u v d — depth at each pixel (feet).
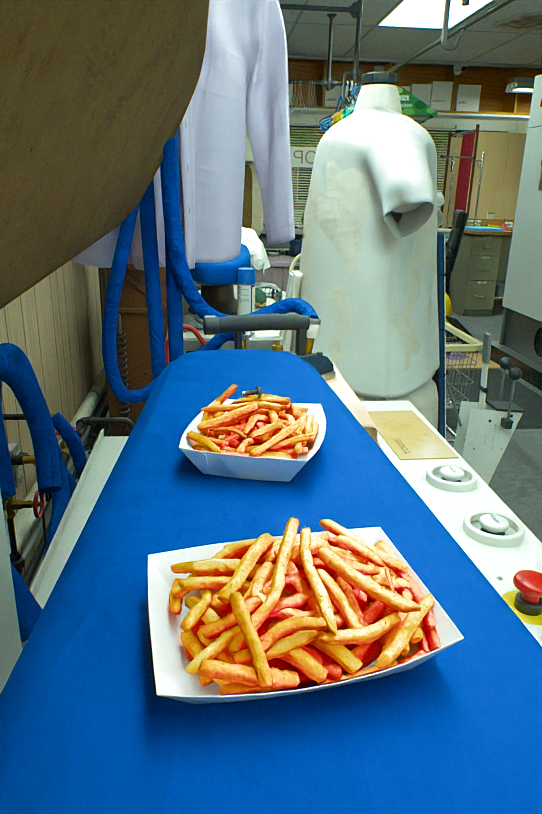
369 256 4.960
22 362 3.670
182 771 1.023
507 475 9.797
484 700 1.187
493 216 23.818
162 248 4.369
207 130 4.263
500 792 1.002
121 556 1.629
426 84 20.124
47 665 1.267
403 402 4.439
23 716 1.147
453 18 14.975
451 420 12.048
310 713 1.137
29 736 1.098
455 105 20.507
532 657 1.324
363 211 4.897
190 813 0.954
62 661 1.272
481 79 21.008
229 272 7.343
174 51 2.146
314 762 1.039
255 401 2.199
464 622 1.406
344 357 5.246
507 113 20.573
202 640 1.221
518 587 2.209
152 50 1.795
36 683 1.224
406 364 5.276
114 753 1.058
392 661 1.124
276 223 4.523
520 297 15.266
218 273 7.312
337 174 4.962
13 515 4.396
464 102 20.403
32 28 0.895
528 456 10.523
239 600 1.123
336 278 5.140
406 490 2.065
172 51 2.110
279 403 2.145
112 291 3.751
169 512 1.842
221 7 4.033
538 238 14.400
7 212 1.201
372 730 1.105
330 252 5.123
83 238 2.195
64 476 3.968
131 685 1.202
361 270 5.011
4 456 3.233
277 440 2.003
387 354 5.177
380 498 1.962
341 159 4.918
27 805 0.974
